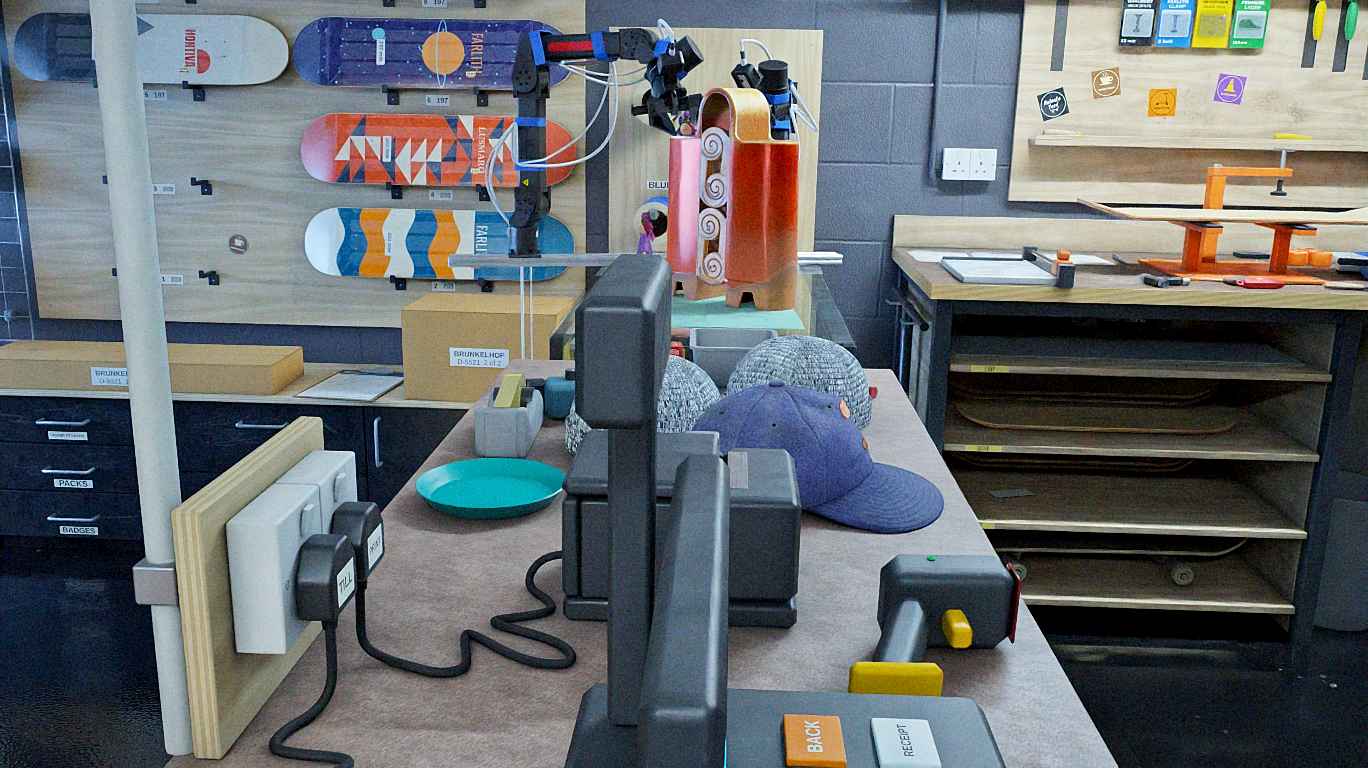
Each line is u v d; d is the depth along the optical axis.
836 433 1.112
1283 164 2.993
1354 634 2.935
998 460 3.225
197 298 3.455
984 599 0.820
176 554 0.656
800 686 0.788
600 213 3.355
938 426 2.771
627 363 0.493
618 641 0.623
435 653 0.825
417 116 3.265
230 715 0.698
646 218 2.372
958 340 2.985
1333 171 3.203
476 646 0.836
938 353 2.727
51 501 3.227
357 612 0.800
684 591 0.461
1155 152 3.214
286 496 0.725
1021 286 2.650
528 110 2.382
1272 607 2.853
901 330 3.042
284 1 3.234
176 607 0.672
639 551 0.610
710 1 3.198
